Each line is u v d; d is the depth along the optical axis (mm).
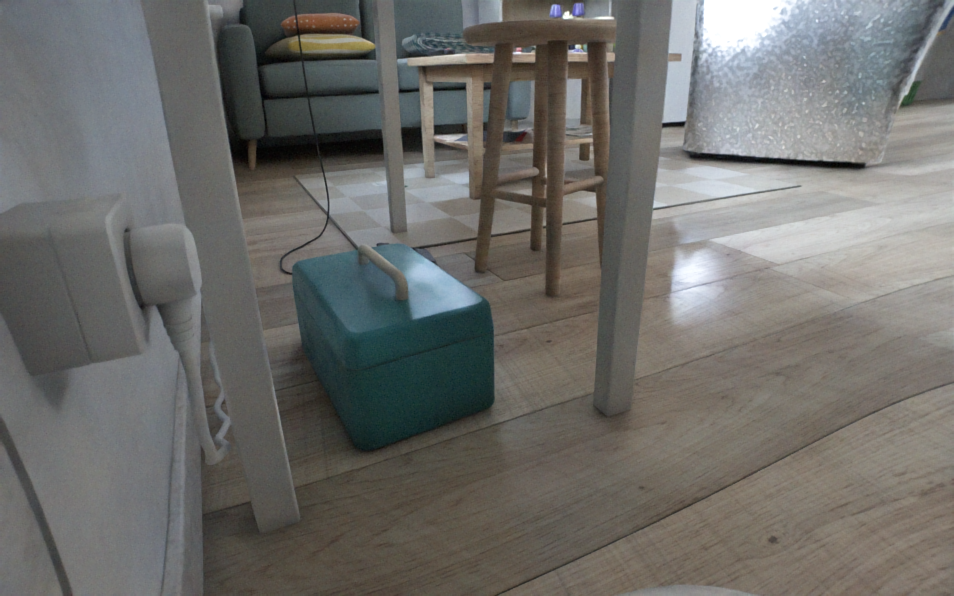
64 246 207
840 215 1415
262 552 453
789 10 1879
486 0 3092
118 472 305
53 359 219
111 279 219
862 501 488
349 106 2308
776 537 452
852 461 537
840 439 569
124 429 336
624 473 536
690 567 429
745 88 2034
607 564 436
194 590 382
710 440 579
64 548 224
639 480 526
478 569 436
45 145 291
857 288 952
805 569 423
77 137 355
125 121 552
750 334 802
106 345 226
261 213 1563
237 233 379
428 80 1823
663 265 1085
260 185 1953
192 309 788
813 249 1158
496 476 537
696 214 1442
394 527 479
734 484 515
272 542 463
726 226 1332
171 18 319
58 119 323
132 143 575
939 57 5258
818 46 1882
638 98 490
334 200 1671
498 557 447
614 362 597
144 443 381
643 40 472
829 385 667
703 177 1876
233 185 368
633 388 677
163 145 898
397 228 1319
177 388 571
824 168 2061
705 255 1135
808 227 1314
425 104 1874
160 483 403
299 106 2222
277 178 2075
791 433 583
